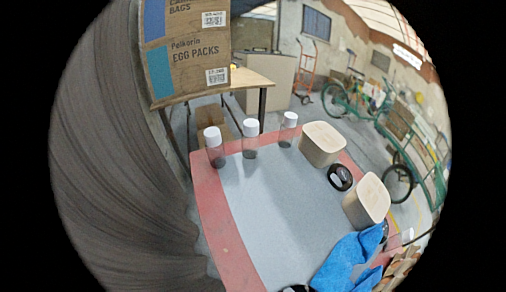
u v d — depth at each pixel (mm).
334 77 2622
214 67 476
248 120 271
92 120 97
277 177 284
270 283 129
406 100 1551
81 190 69
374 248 112
